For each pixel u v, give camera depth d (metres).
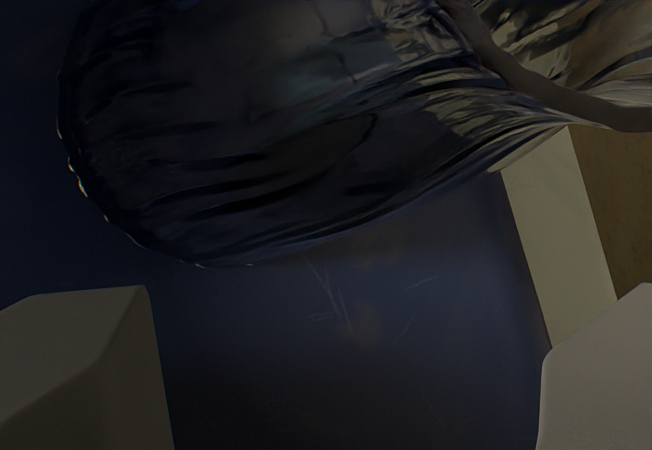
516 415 0.448
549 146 0.532
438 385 0.438
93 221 0.402
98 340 0.158
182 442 0.404
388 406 0.431
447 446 0.437
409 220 0.442
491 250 0.453
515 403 0.448
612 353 0.152
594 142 0.679
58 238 0.398
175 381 0.406
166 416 0.184
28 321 0.165
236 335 0.415
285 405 0.418
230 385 0.412
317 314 0.426
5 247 0.392
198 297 0.412
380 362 0.431
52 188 0.399
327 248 0.430
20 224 0.394
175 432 0.403
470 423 0.441
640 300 0.166
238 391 0.413
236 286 0.417
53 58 0.404
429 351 0.438
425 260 0.443
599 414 0.138
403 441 0.431
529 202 0.526
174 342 0.407
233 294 0.416
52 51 0.405
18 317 0.167
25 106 0.399
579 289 0.529
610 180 0.675
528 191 0.526
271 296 0.421
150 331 0.178
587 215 0.535
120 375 0.160
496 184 0.460
